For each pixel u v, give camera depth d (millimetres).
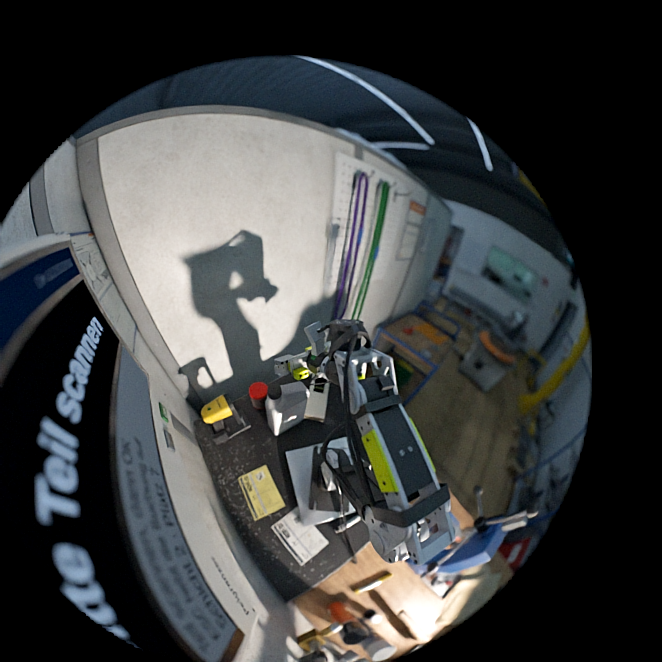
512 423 1374
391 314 1565
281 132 289
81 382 100
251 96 1325
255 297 668
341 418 675
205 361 726
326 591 330
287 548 385
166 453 210
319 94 1205
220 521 373
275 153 340
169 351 600
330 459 401
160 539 95
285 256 618
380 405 226
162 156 221
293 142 327
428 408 1733
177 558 94
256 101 1552
